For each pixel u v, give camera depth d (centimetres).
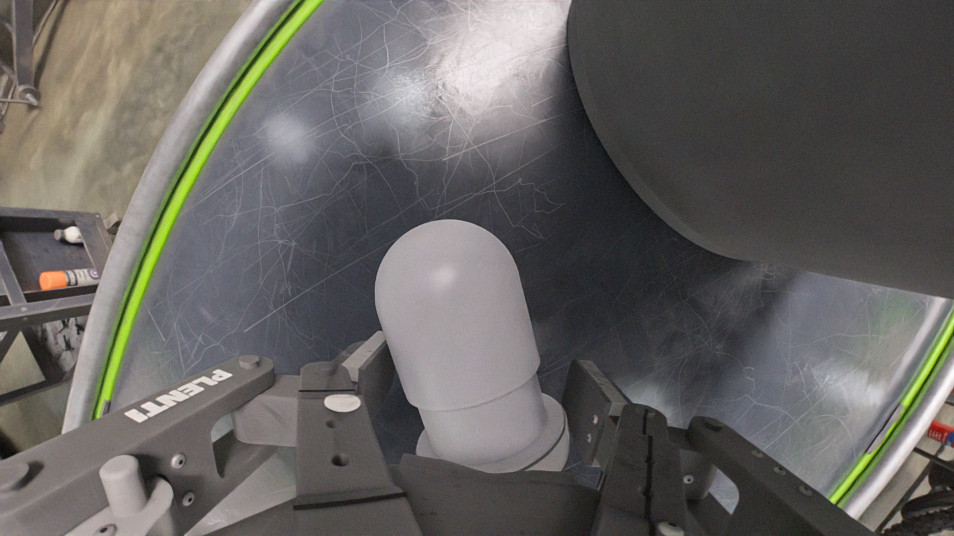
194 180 16.4
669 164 11.7
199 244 17.0
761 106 6.0
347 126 16.3
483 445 9.1
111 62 88.4
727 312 17.5
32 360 105.6
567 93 16.1
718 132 8.0
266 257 17.1
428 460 5.1
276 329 17.7
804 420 18.6
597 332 17.6
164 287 17.4
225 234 17.0
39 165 93.2
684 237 17.0
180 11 86.7
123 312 17.2
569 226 16.9
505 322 8.9
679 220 15.7
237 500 19.4
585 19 12.1
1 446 114.2
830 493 19.7
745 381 18.1
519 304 9.6
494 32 15.6
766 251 11.2
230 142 16.3
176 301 17.5
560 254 17.1
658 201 15.6
